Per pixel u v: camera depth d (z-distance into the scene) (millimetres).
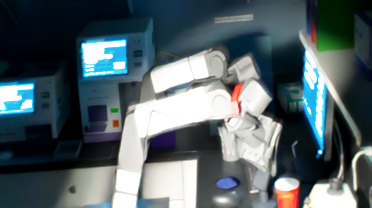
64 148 2970
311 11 1903
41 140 3010
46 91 3009
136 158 1624
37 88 3014
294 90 3213
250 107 1622
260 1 3311
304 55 3363
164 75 2000
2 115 3002
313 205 2085
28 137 2995
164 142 2880
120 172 1644
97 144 2988
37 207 2928
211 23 3345
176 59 3252
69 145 2999
